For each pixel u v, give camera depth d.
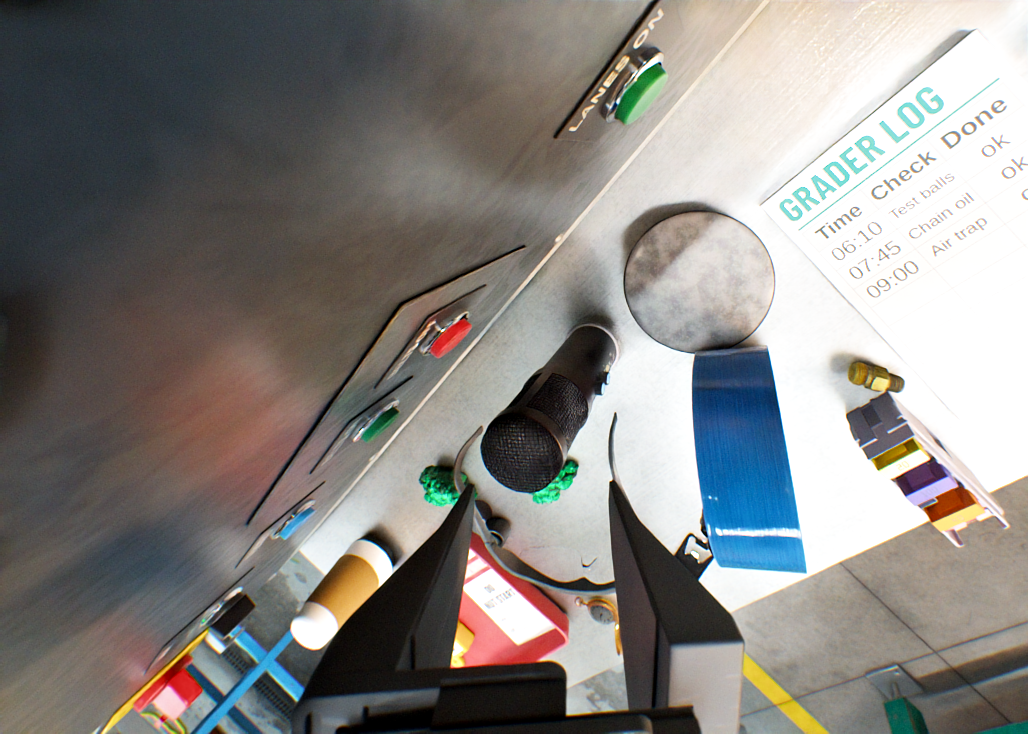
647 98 0.152
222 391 0.093
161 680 0.381
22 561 0.082
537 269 0.359
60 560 0.093
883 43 0.263
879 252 0.289
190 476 0.114
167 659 0.358
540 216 0.206
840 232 0.292
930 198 0.272
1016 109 0.247
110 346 0.059
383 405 0.233
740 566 0.248
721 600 0.422
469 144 0.096
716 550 0.240
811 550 0.377
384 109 0.067
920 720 1.326
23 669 0.124
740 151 0.303
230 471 0.135
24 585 0.089
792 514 0.219
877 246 0.288
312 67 0.051
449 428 0.462
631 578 0.143
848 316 0.313
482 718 0.093
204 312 0.069
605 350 0.333
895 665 1.419
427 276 0.142
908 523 0.345
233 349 0.084
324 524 0.581
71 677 0.170
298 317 0.095
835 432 0.341
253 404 0.111
